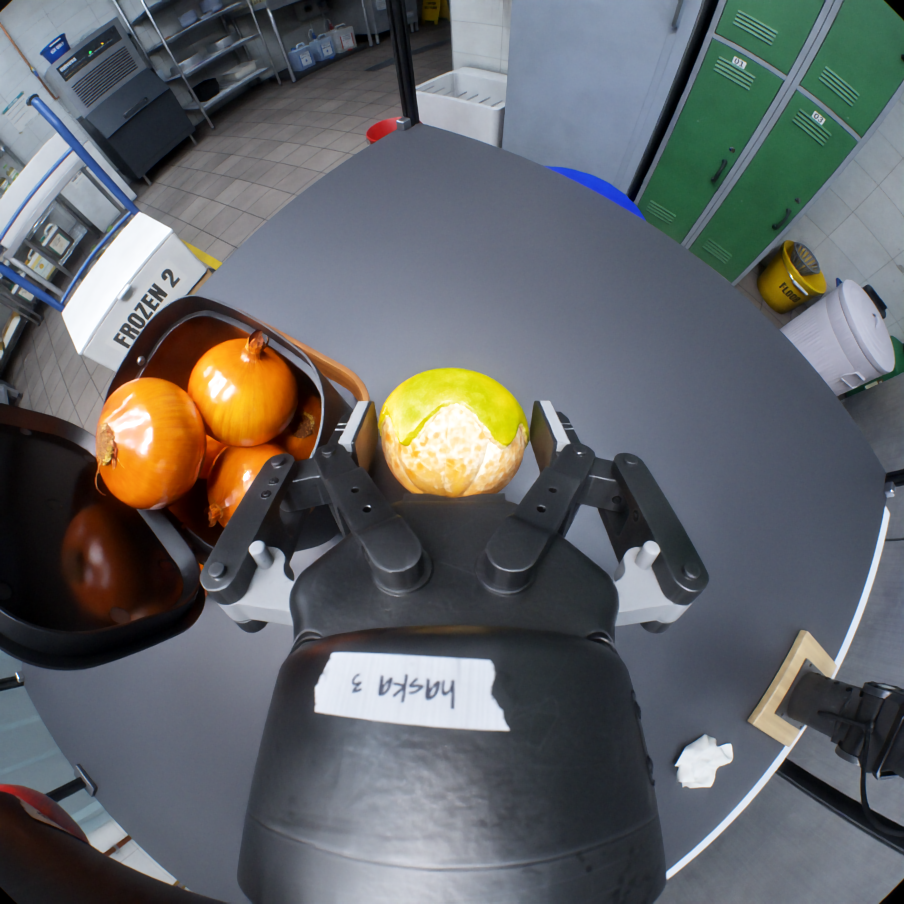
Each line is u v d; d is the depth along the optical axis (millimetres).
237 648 279
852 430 291
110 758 233
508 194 378
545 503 90
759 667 244
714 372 317
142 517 162
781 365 315
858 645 381
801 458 290
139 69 793
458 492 148
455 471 140
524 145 1069
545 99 820
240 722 261
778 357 318
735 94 432
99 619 83
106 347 545
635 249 354
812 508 276
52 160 352
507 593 74
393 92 1560
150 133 1230
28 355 1333
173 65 1060
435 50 1787
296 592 75
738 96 431
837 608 244
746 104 436
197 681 270
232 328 233
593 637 67
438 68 1653
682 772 215
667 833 200
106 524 130
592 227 362
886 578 389
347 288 354
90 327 491
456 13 822
